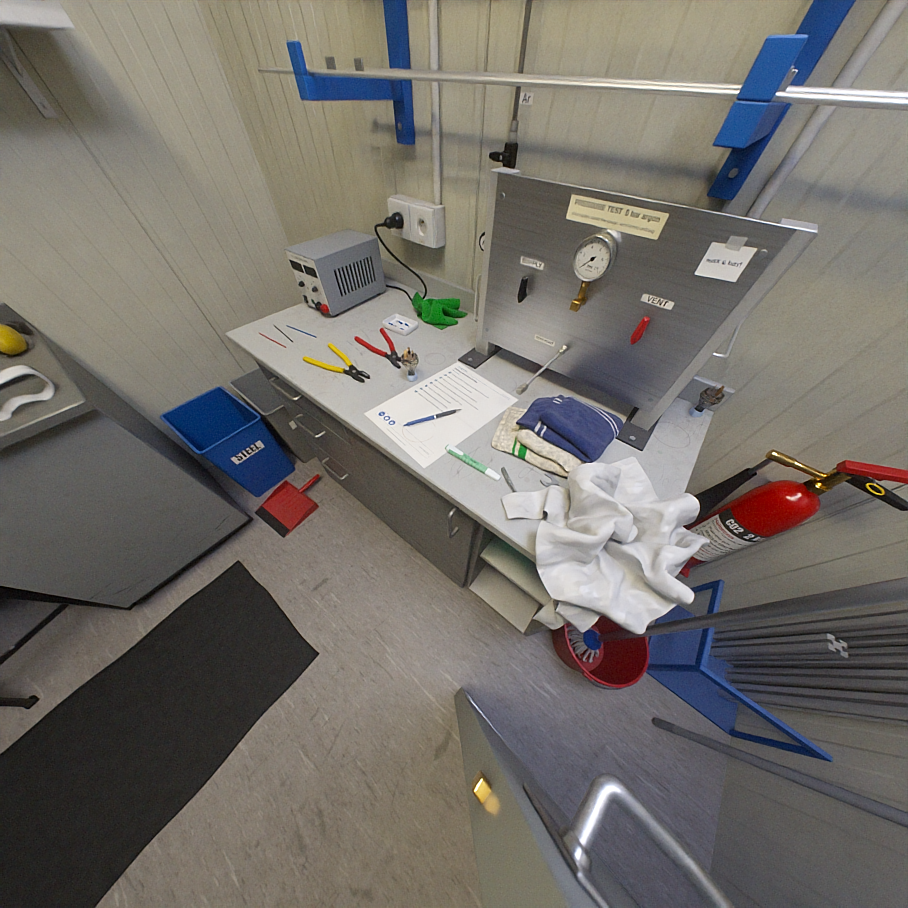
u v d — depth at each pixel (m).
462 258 0.842
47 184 0.814
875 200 0.398
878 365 0.488
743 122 0.274
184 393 1.329
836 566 0.738
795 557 0.790
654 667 1.031
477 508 0.503
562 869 0.148
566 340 0.602
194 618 1.152
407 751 0.952
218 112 0.983
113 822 0.835
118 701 0.996
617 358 0.561
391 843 0.835
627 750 0.970
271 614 1.169
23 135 0.753
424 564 1.320
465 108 0.615
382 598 1.228
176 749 0.931
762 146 0.409
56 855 0.797
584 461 0.529
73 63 0.754
